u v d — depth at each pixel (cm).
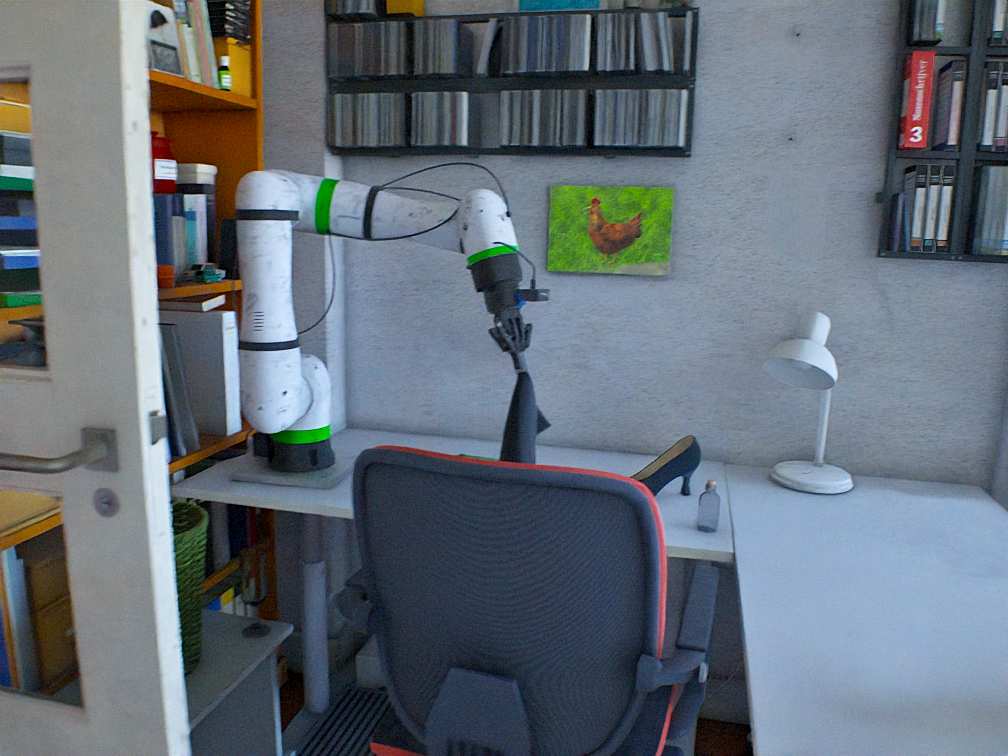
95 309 81.9
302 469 174.9
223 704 168.6
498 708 103.3
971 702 94.9
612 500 95.0
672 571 207.7
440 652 112.1
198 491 166.8
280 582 225.8
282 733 192.1
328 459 179.1
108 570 88.1
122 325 81.6
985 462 183.8
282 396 155.7
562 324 202.4
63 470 78.9
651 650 104.6
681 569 207.0
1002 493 177.5
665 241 190.4
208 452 183.3
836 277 184.3
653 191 189.1
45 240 81.6
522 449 154.5
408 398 216.6
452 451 201.2
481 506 97.5
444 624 109.3
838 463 192.2
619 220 192.2
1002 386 179.8
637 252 192.4
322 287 205.2
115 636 89.8
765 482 182.1
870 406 187.9
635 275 195.6
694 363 196.2
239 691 166.8
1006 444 177.5
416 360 213.9
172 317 191.4
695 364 196.2
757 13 177.6
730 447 198.0
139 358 82.3
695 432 199.4
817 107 178.3
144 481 84.7
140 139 79.7
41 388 85.3
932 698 95.9
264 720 166.7
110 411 83.9
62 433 85.8
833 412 190.3
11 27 77.8
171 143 199.4
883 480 185.4
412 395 216.1
